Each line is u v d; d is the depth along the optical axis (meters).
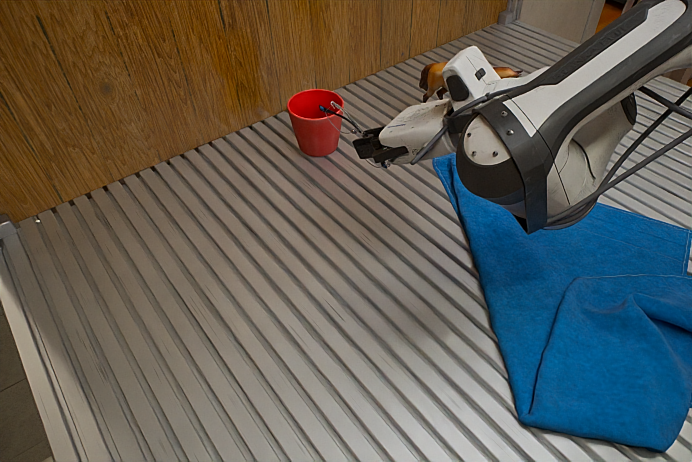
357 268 0.776
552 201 0.490
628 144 0.975
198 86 0.942
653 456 0.567
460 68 0.571
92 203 0.922
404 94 1.132
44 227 0.864
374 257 0.805
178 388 0.658
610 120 0.498
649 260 0.766
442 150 0.633
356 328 0.700
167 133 0.957
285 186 0.920
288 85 1.068
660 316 0.662
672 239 0.794
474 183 0.476
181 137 0.981
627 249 0.783
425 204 0.874
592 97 0.424
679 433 0.584
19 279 0.783
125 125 0.898
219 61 0.940
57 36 0.755
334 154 0.983
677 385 0.594
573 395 0.600
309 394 0.633
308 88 1.106
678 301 0.680
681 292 0.710
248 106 1.036
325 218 0.857
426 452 0.578
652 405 0.576
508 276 0.747
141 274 0.782
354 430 0.599
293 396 0.632
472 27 1.331
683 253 0.773
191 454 0.585
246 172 0.953
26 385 1.665
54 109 0.810
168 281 0.786
